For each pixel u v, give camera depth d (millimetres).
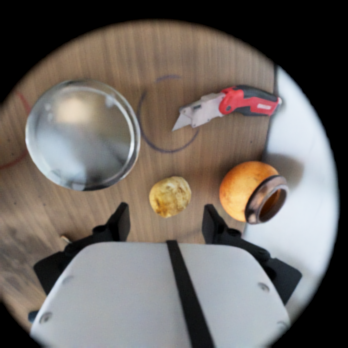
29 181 155
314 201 213
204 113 175
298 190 235
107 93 102
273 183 180
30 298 238
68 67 120
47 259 97
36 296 240
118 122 115
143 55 135
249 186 190
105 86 99
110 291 58
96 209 201
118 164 131
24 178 152
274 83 211
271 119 242
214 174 242
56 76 120
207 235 137
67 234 204
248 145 237
